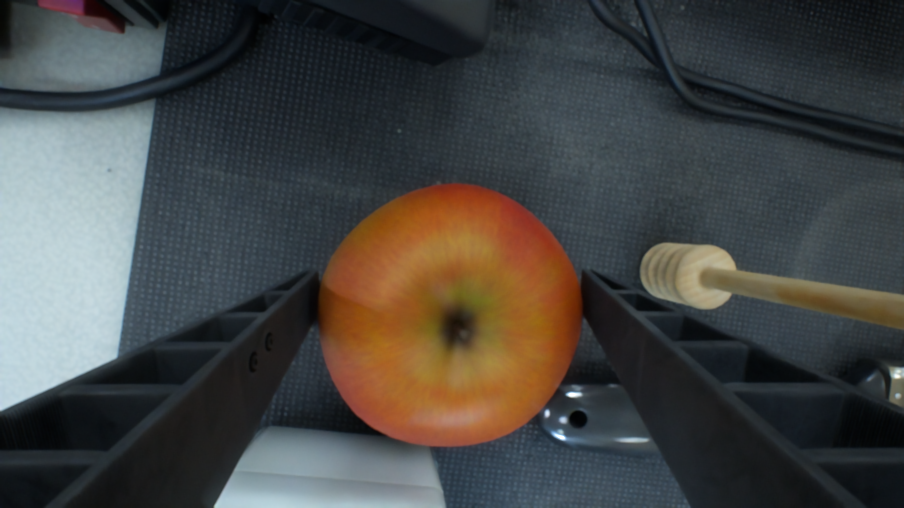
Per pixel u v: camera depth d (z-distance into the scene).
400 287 0.106
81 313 0.163
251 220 0.163
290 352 0.106
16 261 0.160
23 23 0.156
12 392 0.162
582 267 0.176
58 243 0.161
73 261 0.162
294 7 0.127
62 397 0.065
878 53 0.184
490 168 0.171
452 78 0.168
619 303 0.101
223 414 0.075
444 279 0.108
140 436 0.055
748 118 0.176
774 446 0.053
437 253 0.107
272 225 0.164
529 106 0.171
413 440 0.117
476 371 0.110
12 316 0.161
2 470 0.051
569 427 0.164
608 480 0.182
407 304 0.107
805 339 0.187
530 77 0.171
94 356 0.164
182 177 0.160
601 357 0.179
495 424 0.113
